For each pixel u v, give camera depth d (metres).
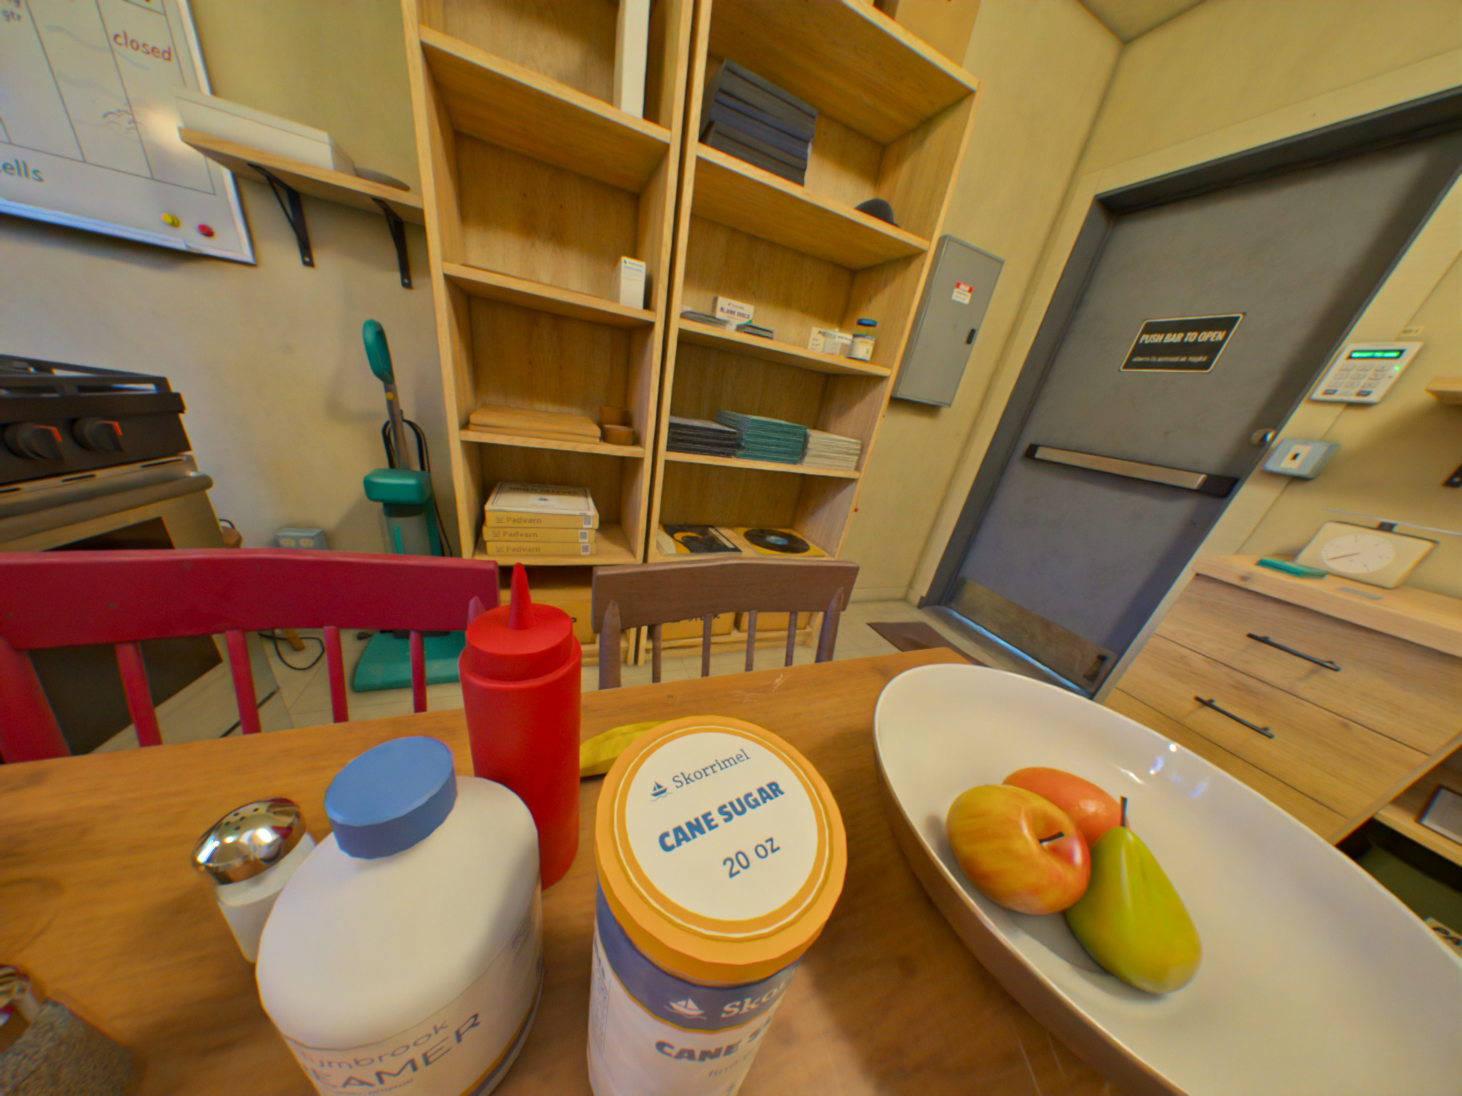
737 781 0.145
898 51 1.065
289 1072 0.173
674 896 0.109
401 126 1.055
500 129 1.028
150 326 1.052
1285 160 1.338
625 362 1.455
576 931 0.232
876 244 1.320
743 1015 0.116
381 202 0.988
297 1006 0.116
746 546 1.701
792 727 0.406
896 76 1.143
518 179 1.156
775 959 0.101
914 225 1.344
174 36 0.882
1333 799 0.890
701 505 1.812
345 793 0.122
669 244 1.045
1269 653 0.966
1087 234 1.768
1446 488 1.055
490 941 0.138
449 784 0.135
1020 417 2.110
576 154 1.085
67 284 0.979
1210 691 1.053
